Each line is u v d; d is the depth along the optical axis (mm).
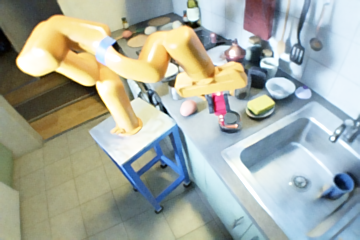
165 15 1739
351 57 622
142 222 1442
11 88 3219
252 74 866
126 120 900
